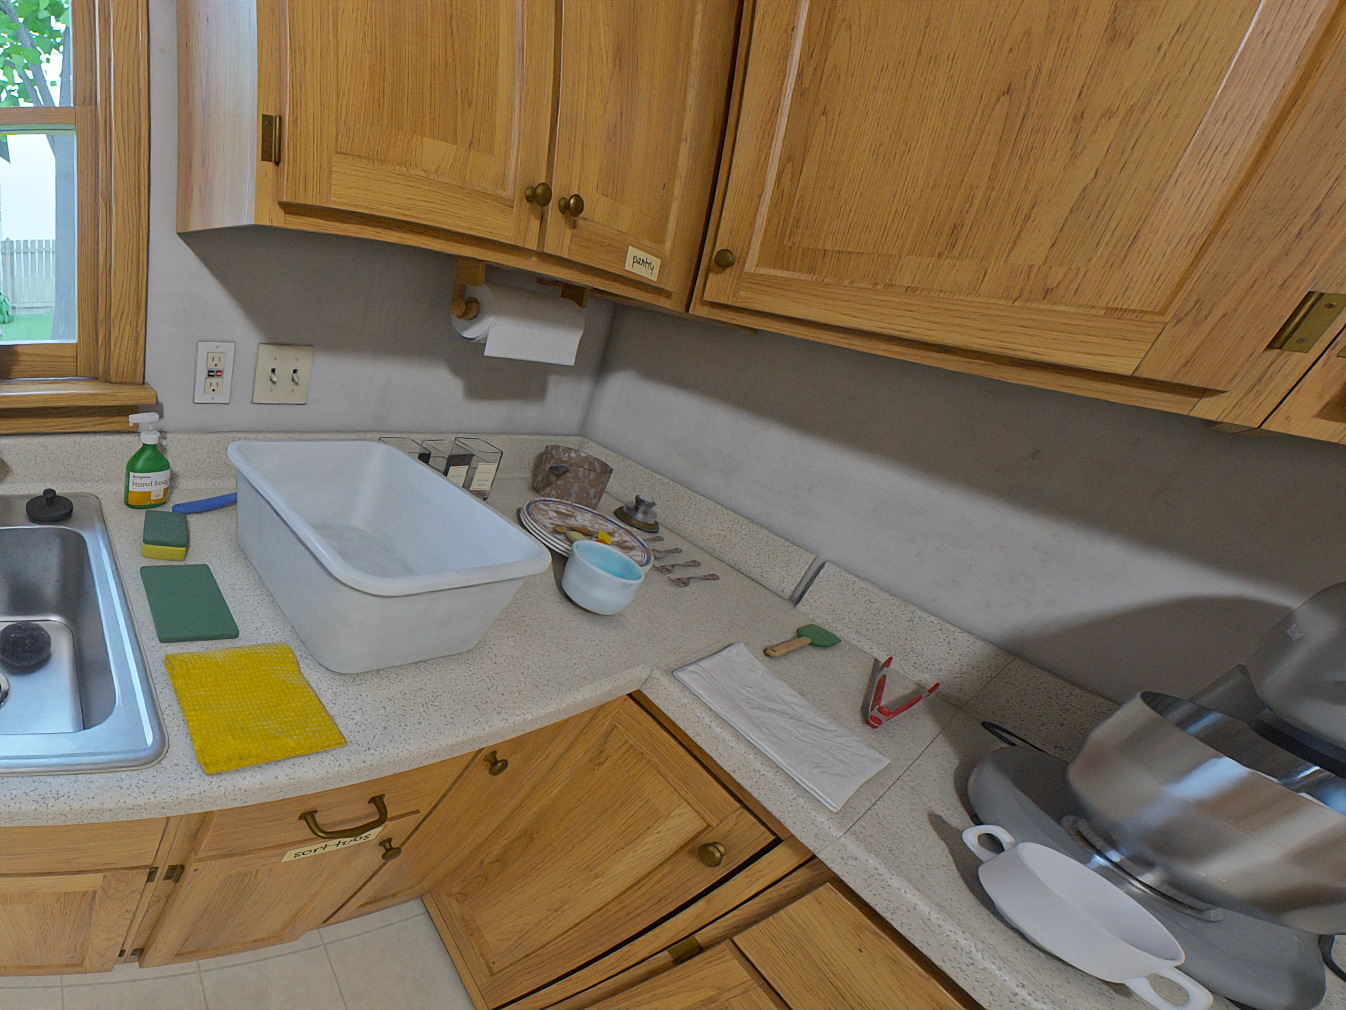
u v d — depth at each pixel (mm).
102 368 865
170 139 696
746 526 507
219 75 502
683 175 389
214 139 553
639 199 416
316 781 390
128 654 546
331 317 824
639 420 760
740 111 313
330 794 454
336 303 813
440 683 458
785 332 330
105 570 697
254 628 576
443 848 643
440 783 479
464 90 387
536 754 523
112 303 803
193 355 855
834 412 351
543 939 474
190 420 908
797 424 413
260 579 665
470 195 441
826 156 224
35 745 439
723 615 438
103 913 573
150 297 810
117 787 396
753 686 316
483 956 578
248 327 834
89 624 703
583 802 483
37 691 735
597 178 413
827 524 366
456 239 483
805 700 270
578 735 520
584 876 442
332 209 472
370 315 821
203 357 851
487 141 411
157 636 575
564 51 344
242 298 811
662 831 348
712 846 271
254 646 531
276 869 551
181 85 637
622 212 430
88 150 729
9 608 871
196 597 624
